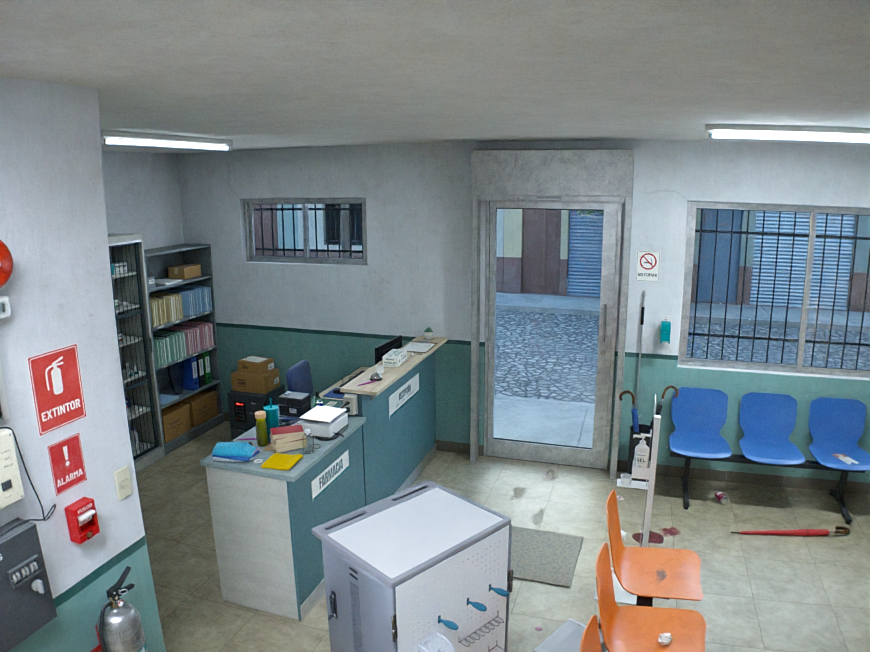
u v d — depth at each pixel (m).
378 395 4.280
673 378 4.943
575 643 3.008
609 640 2.570
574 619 3.385
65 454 1.962
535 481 5.075
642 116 3.055
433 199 5.251
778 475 4.829
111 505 2.167
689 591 2.899
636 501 4.708
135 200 5.440
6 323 1.735
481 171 4.902
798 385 4.655
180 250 5.566
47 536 1.894
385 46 1.546
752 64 1.651
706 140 4.449
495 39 1.472
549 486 4.985
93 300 2.057
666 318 4.864
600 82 2.073
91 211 2.020
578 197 4.748
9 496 1.695
